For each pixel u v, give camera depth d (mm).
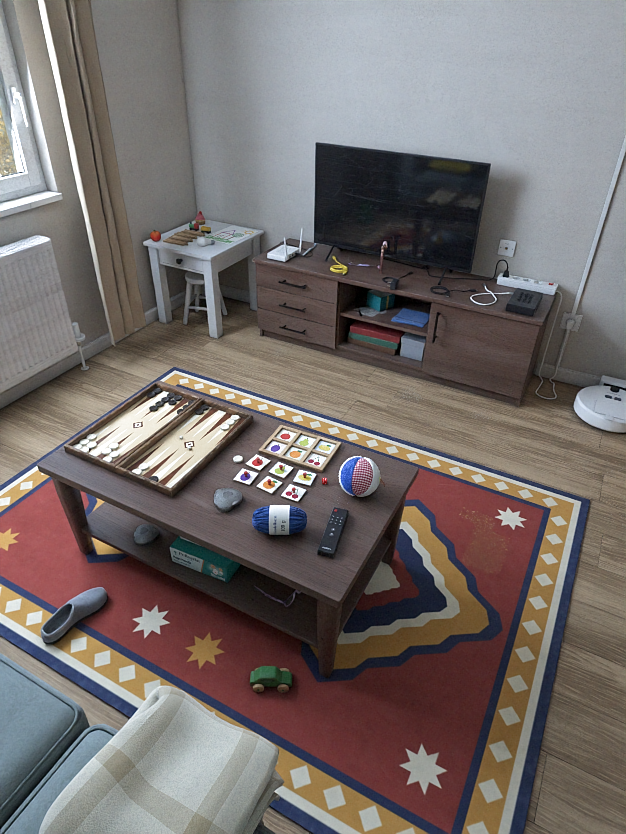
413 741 1589
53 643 1808
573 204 2710
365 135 3004
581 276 2855
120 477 1810
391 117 2897
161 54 3131
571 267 2856
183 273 3827
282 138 3229
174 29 3161
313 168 3233
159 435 1948
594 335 2971
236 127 3328
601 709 1680
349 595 1821
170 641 1825
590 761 1562
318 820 1431
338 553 1573
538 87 2541
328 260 3231
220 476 1822
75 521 1992
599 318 2917
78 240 3000
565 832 1426
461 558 2124
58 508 2296
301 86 3031
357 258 3266
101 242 2896
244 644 1822
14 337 2692
